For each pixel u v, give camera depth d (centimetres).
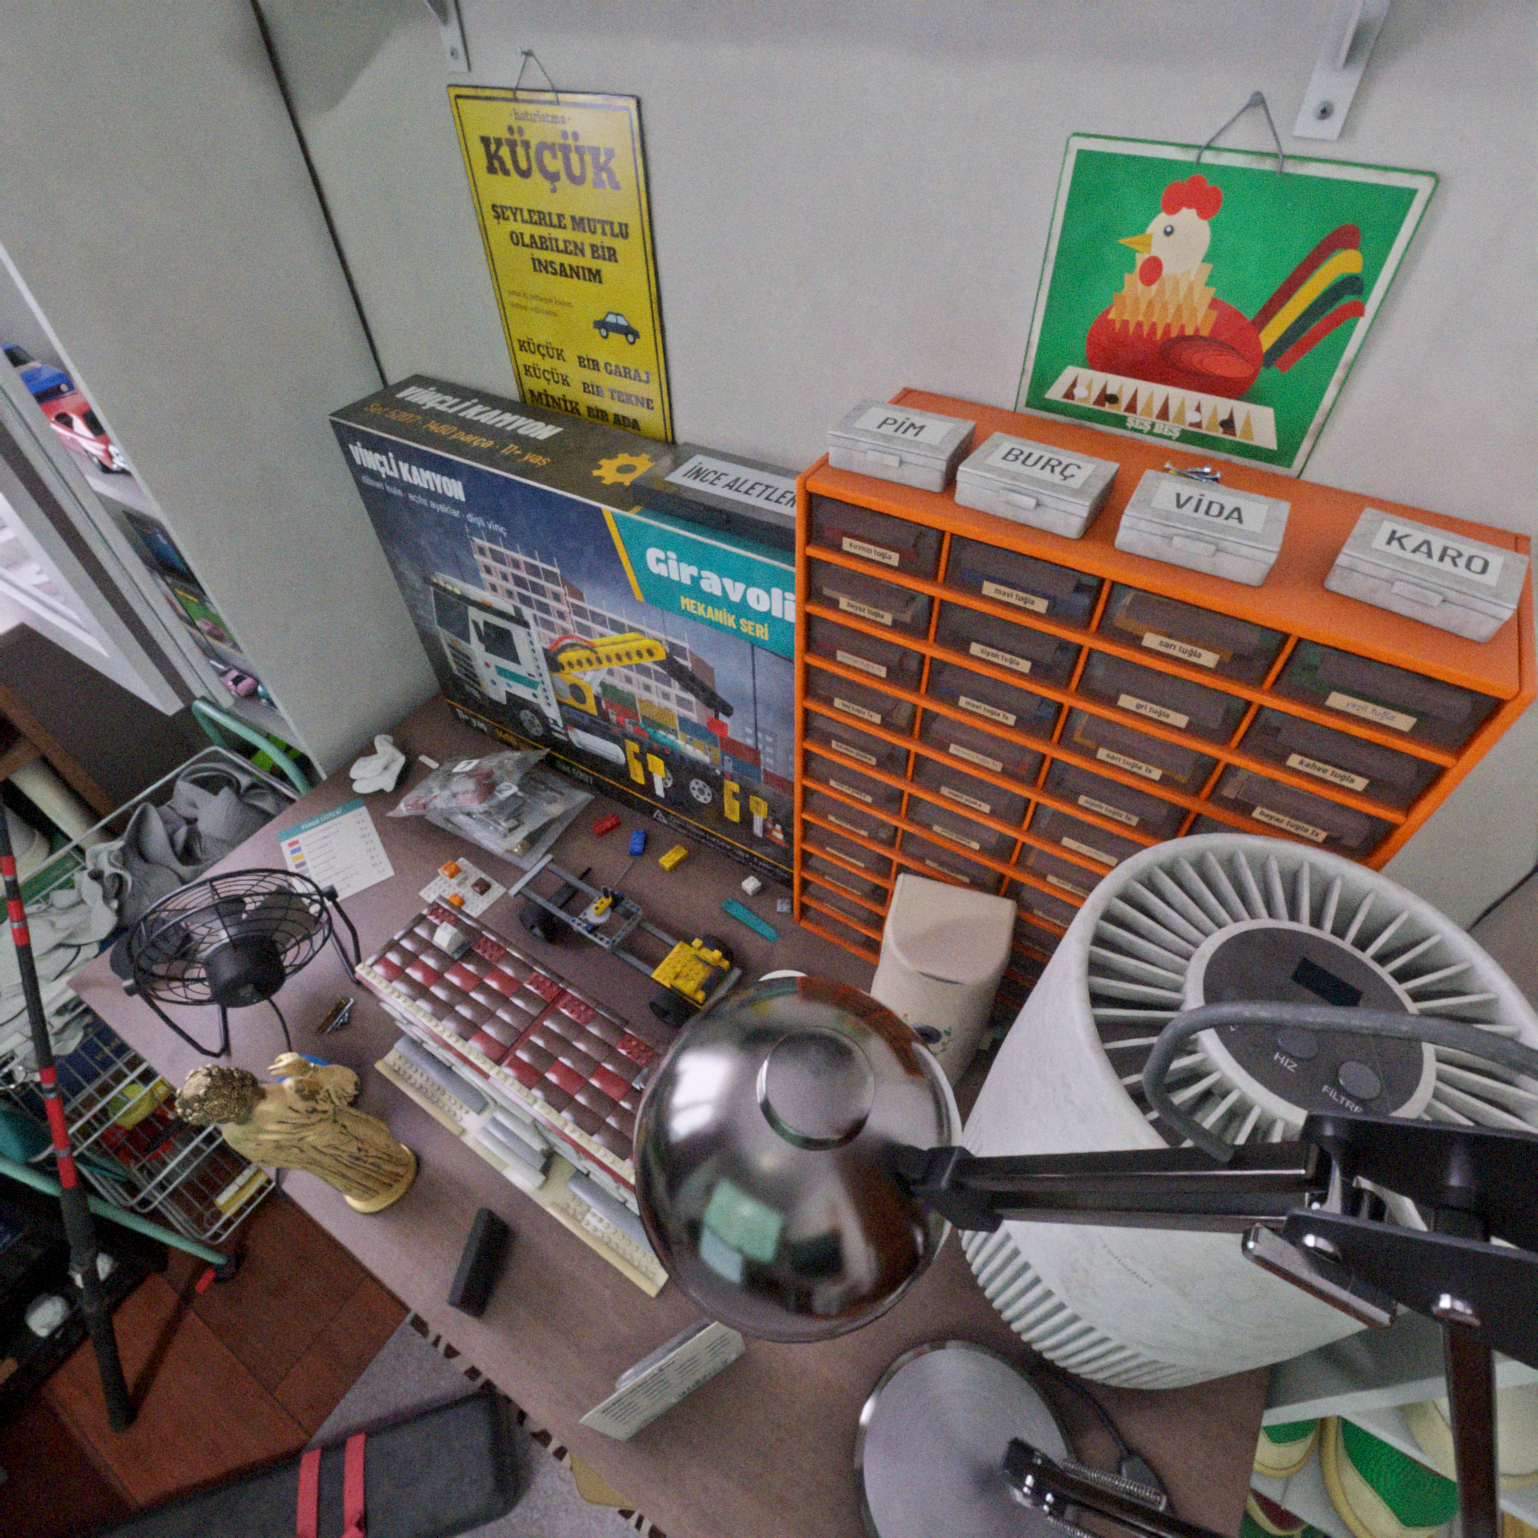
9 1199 114.6
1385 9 35.6
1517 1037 38.5
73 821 108.6
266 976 74.1
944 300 55.1
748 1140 24.3
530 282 72.5
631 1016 82.4
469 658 98.4
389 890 93.4
